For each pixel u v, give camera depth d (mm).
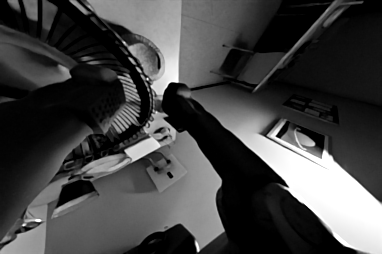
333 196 511
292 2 1365
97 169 195
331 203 485
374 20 1467
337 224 424
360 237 399
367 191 549
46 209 371
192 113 50
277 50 2335
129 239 337
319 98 1814
